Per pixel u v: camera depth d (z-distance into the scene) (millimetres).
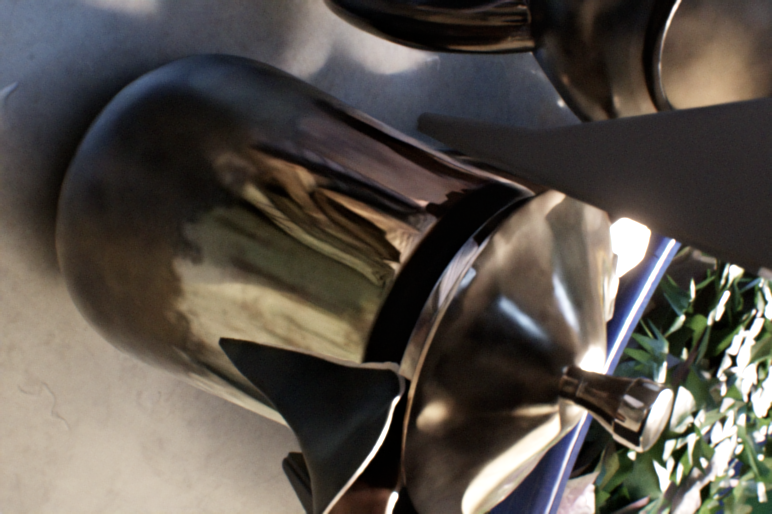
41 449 225
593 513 295
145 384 245
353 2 213
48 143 201
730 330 328
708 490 334
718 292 295
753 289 366
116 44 205
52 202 206
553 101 349
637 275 254
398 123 287
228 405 271
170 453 260
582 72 183
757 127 108
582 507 292
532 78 333
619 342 253
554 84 197
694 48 179
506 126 143
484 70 310
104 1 199
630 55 177
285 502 307
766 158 106
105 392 235
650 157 120
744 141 109
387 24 207
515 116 333
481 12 196
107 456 242
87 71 202
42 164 201
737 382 296
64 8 193
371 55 268
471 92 309
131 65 210
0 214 197
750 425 322
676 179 116
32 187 201
